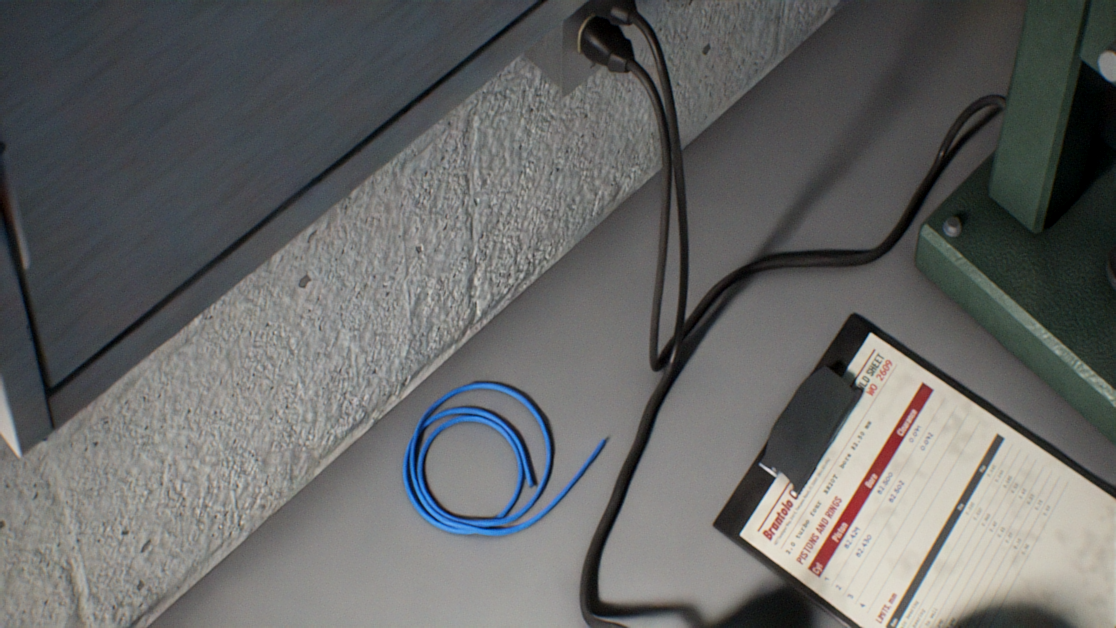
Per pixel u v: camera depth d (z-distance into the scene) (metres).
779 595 1.528
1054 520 1.566
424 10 0.872
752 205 1.757
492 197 1.601
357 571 1.535
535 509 1.570
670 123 1.473
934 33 1.884
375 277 1.528
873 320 1.684
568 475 1.589
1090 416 1.614
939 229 1.681
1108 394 1.589
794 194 1.765
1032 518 1.567
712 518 1.568
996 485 1.584
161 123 0.778
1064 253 1.668
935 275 1.695
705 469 1.594
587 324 1.677
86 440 1.356
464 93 0.923
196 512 1.494
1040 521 1.565
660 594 1.527
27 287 0.765
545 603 1.521
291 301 1.460
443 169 1.530
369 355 1.573
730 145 1.798
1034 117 1.613
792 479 1.578
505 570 1.538
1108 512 1.571
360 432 1.616
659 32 1.679
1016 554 1.547
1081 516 1.568
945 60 1.864
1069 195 1.683
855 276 1.712
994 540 1.555
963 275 1.665
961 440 1.609
